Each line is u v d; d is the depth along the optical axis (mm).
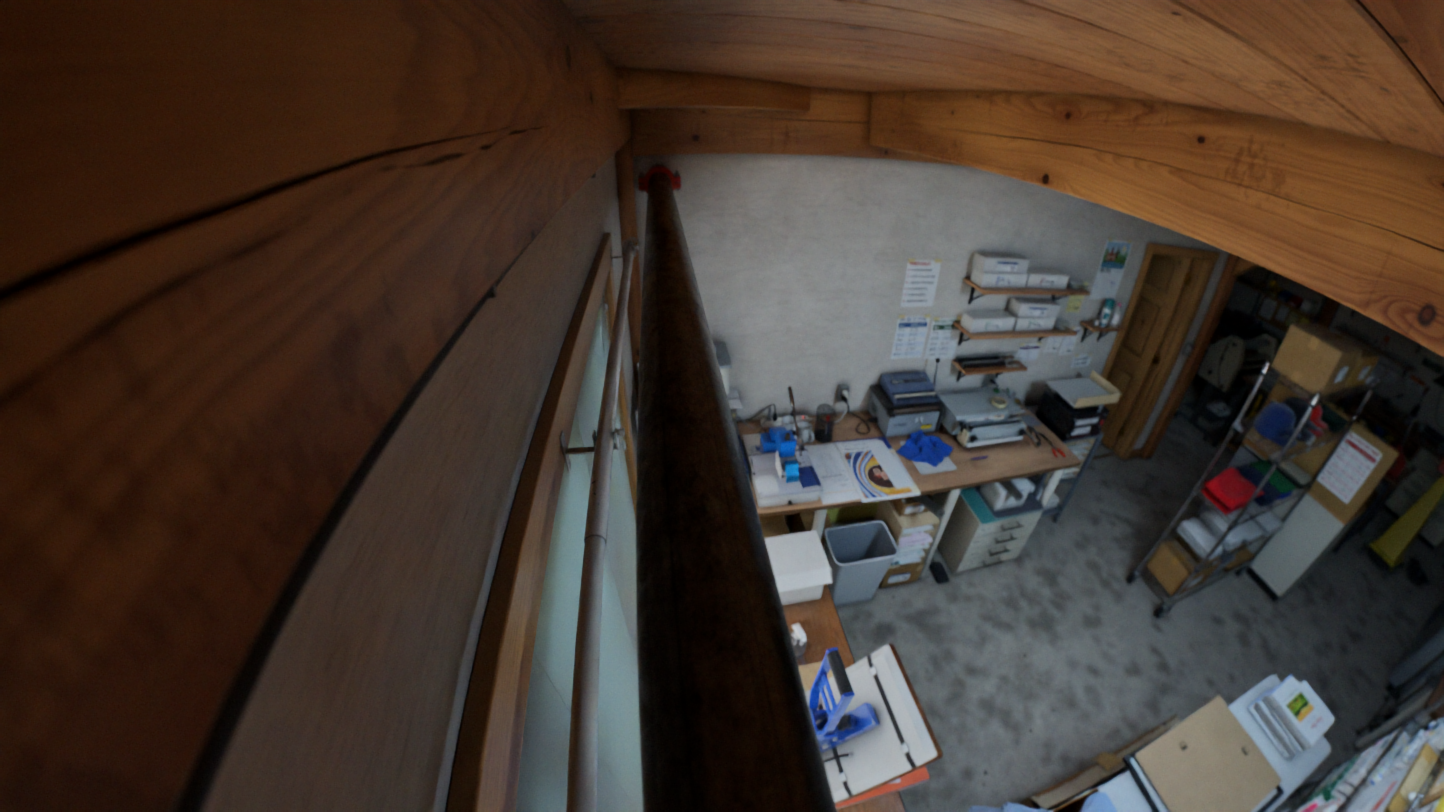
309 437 102
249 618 72
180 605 55
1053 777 1727
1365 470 1705
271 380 89
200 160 64
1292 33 191
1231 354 3610
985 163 1276
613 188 1844
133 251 51
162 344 58
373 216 134
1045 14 361
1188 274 2983
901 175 2217
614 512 1356
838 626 1844
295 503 93
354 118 118
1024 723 2000
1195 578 2243
